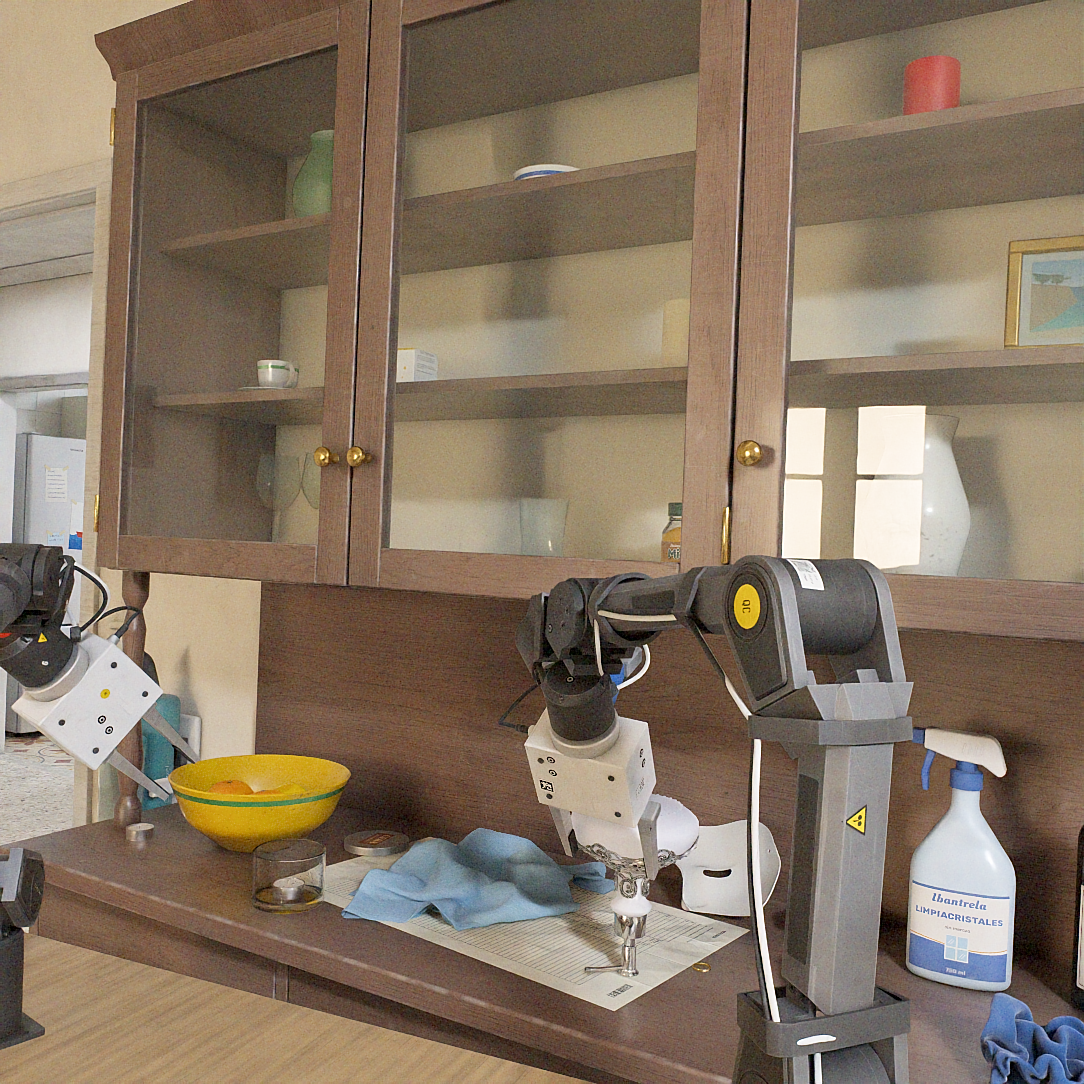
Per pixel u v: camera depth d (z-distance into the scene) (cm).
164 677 200.7
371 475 127.4
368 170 128.5
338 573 129.9
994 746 110.1
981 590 91.3
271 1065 84.4
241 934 119.7
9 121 230.9
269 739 182.1
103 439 154.2
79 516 646.9
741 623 61.3
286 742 180.0
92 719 99.9
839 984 57.1
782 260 101.1
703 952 116.9
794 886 58.9
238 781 152.6
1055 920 118.0
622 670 96.7
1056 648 118.5
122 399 152.1
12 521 626.8
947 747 112.2
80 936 141.2
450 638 162.4
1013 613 90.0
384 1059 86.1
